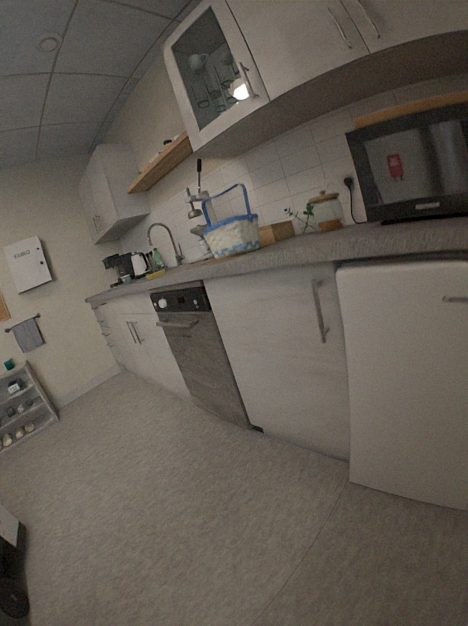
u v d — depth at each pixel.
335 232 0.714
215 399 1.187
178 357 1.265
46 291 1.975
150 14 0.708
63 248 2.075
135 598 0.472
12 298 1.729
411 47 0.309
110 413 1.754
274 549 0.604
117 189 1.665
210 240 0.808
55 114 1.259
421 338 0.411
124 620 0.384
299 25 0.425
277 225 1.005
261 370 0.866
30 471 1.181
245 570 0.551
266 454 1.046
